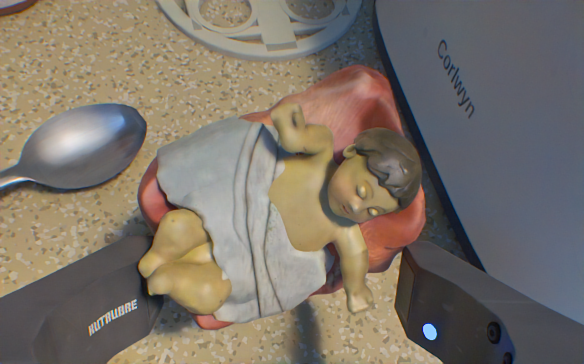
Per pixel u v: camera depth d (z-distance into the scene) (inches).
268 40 11.30
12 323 4.05
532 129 7.01
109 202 9.48
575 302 7.40
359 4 12.03
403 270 6.00
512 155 7.51
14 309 4.26
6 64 10.49
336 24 11.70
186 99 10.63
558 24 6.27
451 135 8.98
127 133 9.89
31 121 10.02
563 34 6.22
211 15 11.65
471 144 8.44
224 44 11.12
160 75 10.81
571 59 6.18
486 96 7.82
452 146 9.02
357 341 8.85
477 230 8.82
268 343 8.68
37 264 8.85
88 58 10.78
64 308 4.42
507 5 7.04
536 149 7.02
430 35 9.02
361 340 8.87
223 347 8.57
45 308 4.29
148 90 10.62
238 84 10.93
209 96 10.72
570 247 6.97
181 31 11.32
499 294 4.80
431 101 9.41
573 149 6.43
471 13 7.81
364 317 9.05
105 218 9.34
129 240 5.80
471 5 7.77
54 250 8.99
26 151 9.11
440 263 5.47
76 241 9.10
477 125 8.18
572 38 6.11
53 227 9.16
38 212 9.25
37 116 10.08
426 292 5.38
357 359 8.72
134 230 9.30
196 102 10.62
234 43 11.16
